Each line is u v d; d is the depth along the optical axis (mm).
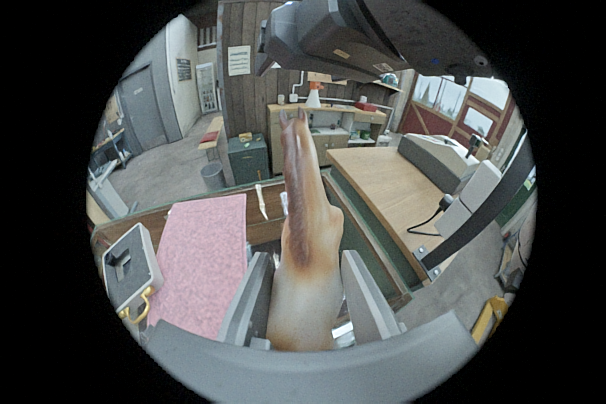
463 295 917
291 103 1544
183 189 1627
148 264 189
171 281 216
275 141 1561
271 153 1686
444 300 926
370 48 58
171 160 2098
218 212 368
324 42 57
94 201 492
